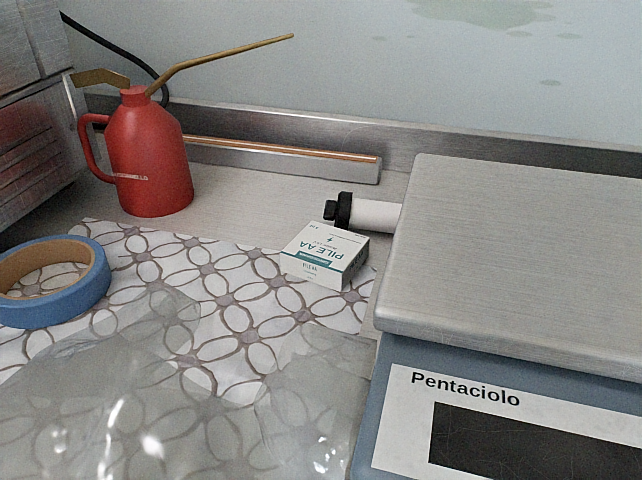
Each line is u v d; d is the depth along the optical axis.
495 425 0.241
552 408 0.251
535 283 0.288
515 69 0.526
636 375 0.245
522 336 0.255
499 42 0.515
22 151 0.476
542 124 0.550
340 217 0.478
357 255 0.435
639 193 0.372
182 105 0.639
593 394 0.258
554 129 0.550
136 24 0.616
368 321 0.399
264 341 0.381
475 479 0.221
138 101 0.478
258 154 0.597
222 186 0.580
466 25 0.515
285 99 0.618
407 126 0.573
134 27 0.619
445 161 0.416
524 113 0.549
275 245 0.484
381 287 0.287
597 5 0.474
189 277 0.443
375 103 0.589
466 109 0.564
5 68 0.444
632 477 0.220
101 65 0.664
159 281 0.439
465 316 0.266
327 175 0.589
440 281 0.289
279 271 0.449
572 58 0.505
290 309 0.410
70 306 0.393
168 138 0.491
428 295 0.279
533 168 0.405
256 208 0.540
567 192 0.373
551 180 0.389
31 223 0.516
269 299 0.419
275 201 0.552
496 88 0.542
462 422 0.243
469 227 0.335
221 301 0.418
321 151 0.589
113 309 0.410
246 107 0.623
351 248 0.440
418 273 0.295
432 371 0.271
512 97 0.543
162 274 0.447
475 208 0.355
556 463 0.225
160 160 0.494
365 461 0.229
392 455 0.230
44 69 0.486
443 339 0.267
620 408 0.251
